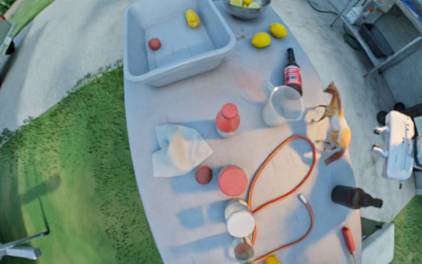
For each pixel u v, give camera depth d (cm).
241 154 43.1
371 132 109.9
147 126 46.4
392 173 20.7
